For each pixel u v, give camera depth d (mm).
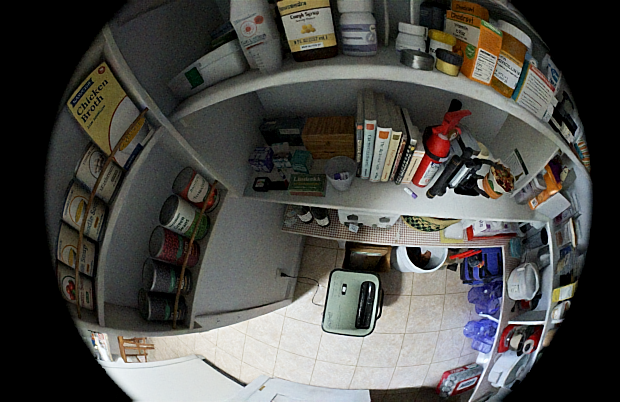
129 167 148
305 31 131
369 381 688
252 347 967
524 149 248
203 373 617
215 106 393
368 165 461
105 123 80
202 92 230
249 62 200
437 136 315
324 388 693
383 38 235
